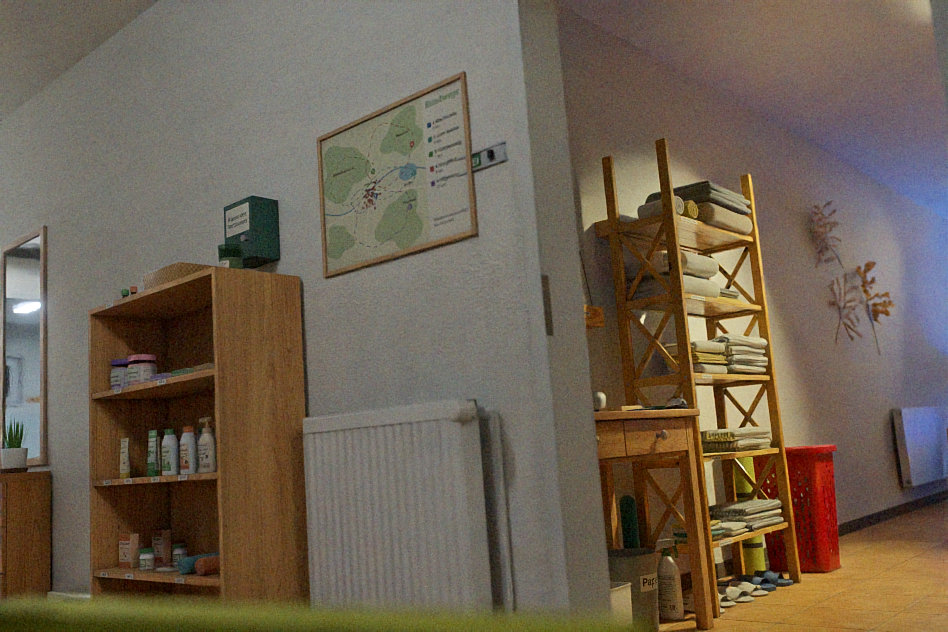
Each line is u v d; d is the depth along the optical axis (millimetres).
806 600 3404
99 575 2873
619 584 2865
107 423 3014
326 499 2462
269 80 2960
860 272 6086
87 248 3792
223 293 2532
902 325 6850
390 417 2308
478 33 2329
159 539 2984
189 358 3116
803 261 5469
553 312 2139
